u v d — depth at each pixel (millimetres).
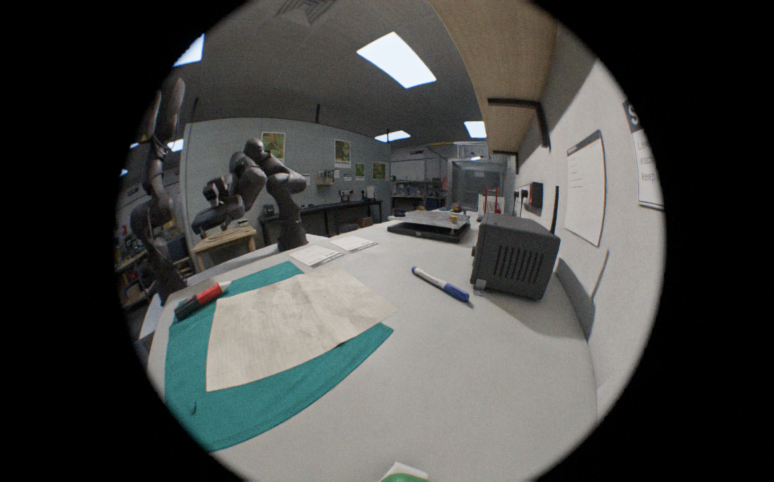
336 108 2431
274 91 1302
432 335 173
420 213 741
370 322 197
